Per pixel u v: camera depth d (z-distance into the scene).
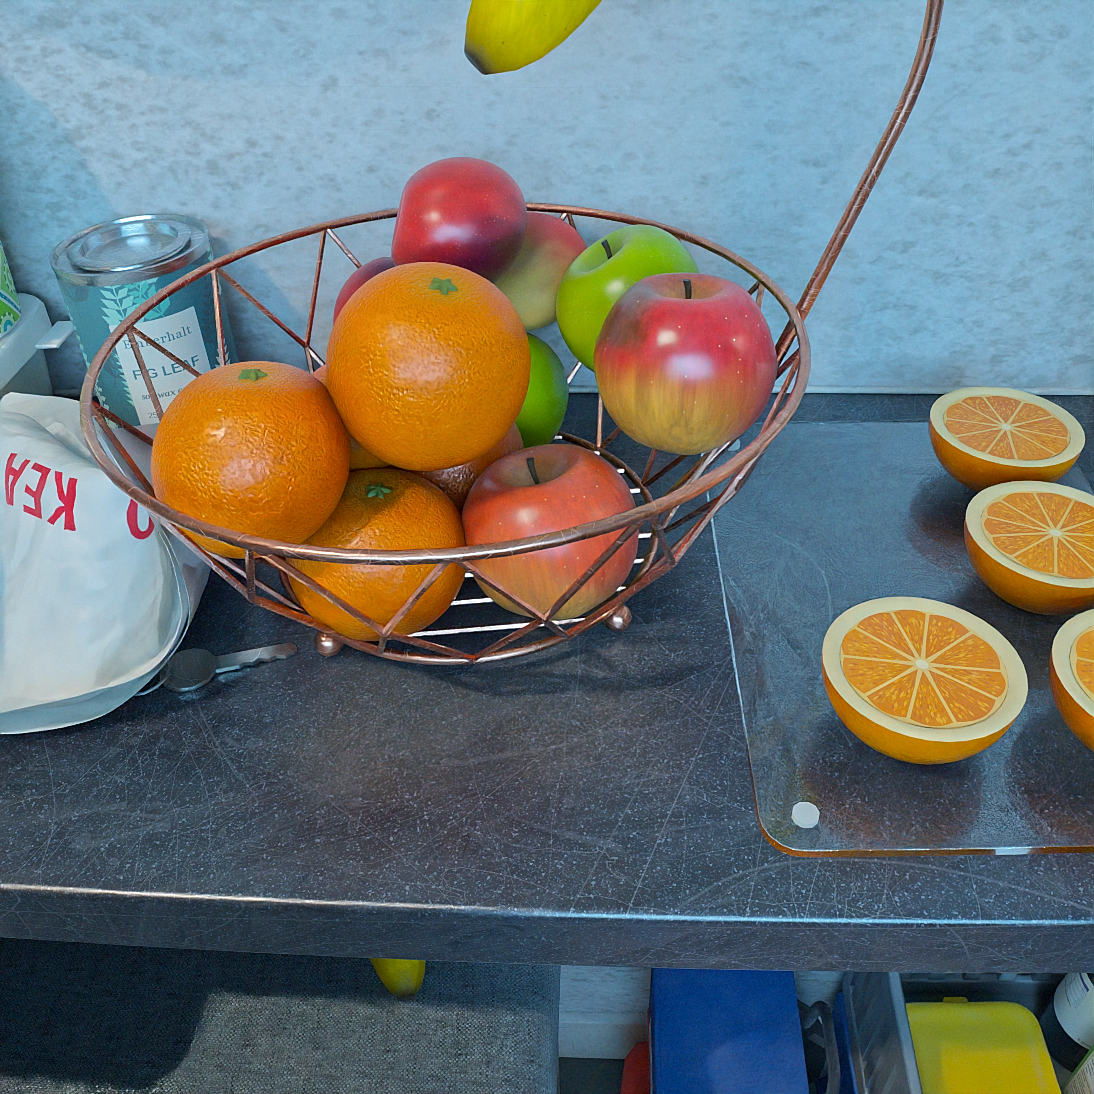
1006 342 0.574
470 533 0.400
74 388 0.627
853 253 0.545
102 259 0.508
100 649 0.409
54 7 0.483
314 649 0.443
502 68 0.300
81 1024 0.557
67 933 0.368
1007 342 0.573
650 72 0.491
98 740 0.405
